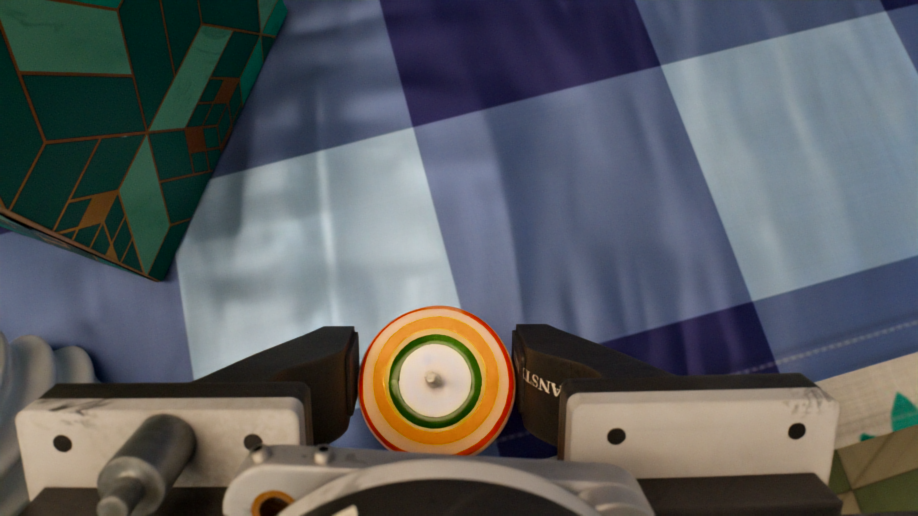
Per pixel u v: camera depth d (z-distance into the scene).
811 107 0.240
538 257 0.228
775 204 0.230
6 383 0.165
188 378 0.220
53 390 0.102
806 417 0.101
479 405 0.157
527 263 0.227
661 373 0.136
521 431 0.213
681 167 0.235
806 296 0.221
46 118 0.155
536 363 0.152
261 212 0.235
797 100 0.241
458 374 0.159
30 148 0.153
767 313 0.220
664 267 0.226
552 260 0.227
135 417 0.096
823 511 0.096
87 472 0.098
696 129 0.239
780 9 0.251
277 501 0.086
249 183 0.239
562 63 0.248
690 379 0.108
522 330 0.169
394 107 0.245
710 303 0.222
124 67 0.176
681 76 0.245
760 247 0.226
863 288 0.221
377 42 0.253
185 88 0.206
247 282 0.229
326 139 0.242
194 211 0.236
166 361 0.222
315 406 0.148
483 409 0.157
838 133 0.237
